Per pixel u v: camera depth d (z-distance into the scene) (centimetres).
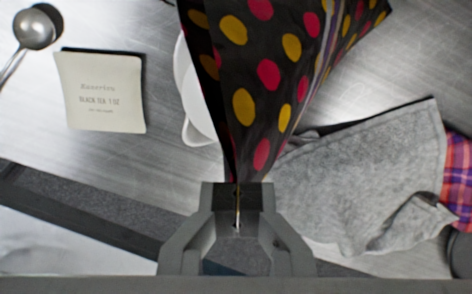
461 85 40.8
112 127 41.7
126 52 38.0
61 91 40.4
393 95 41.3
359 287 9.9
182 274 11.0
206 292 9.8
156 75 39.5
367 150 42.7
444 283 10.1
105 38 37.1
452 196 49.0
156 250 63.9
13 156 45.2
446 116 43.0
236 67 17.3
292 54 20.7
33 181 160.3
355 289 9.9
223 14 18.4
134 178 47.6
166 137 44.0
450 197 49.2
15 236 57.4
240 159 15.6
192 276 10.3
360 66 39.3
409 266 58.9
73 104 39.3
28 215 55.1
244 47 18.3
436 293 9.8
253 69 18.1
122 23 36.3
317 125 43.4
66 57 37.0
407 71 39.7
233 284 10.0
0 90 40.2
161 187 48.5
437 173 46.0
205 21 21.7
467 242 55.1
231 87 16.5
